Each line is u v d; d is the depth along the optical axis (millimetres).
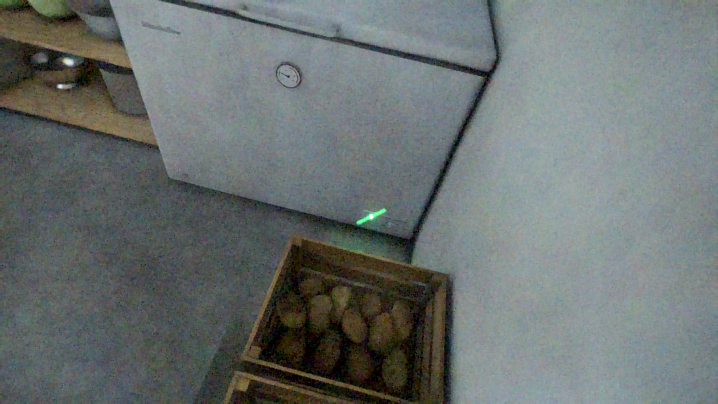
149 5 1019
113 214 1447
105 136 1736
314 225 1551
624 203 358
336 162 1299
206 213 1514
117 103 1681
